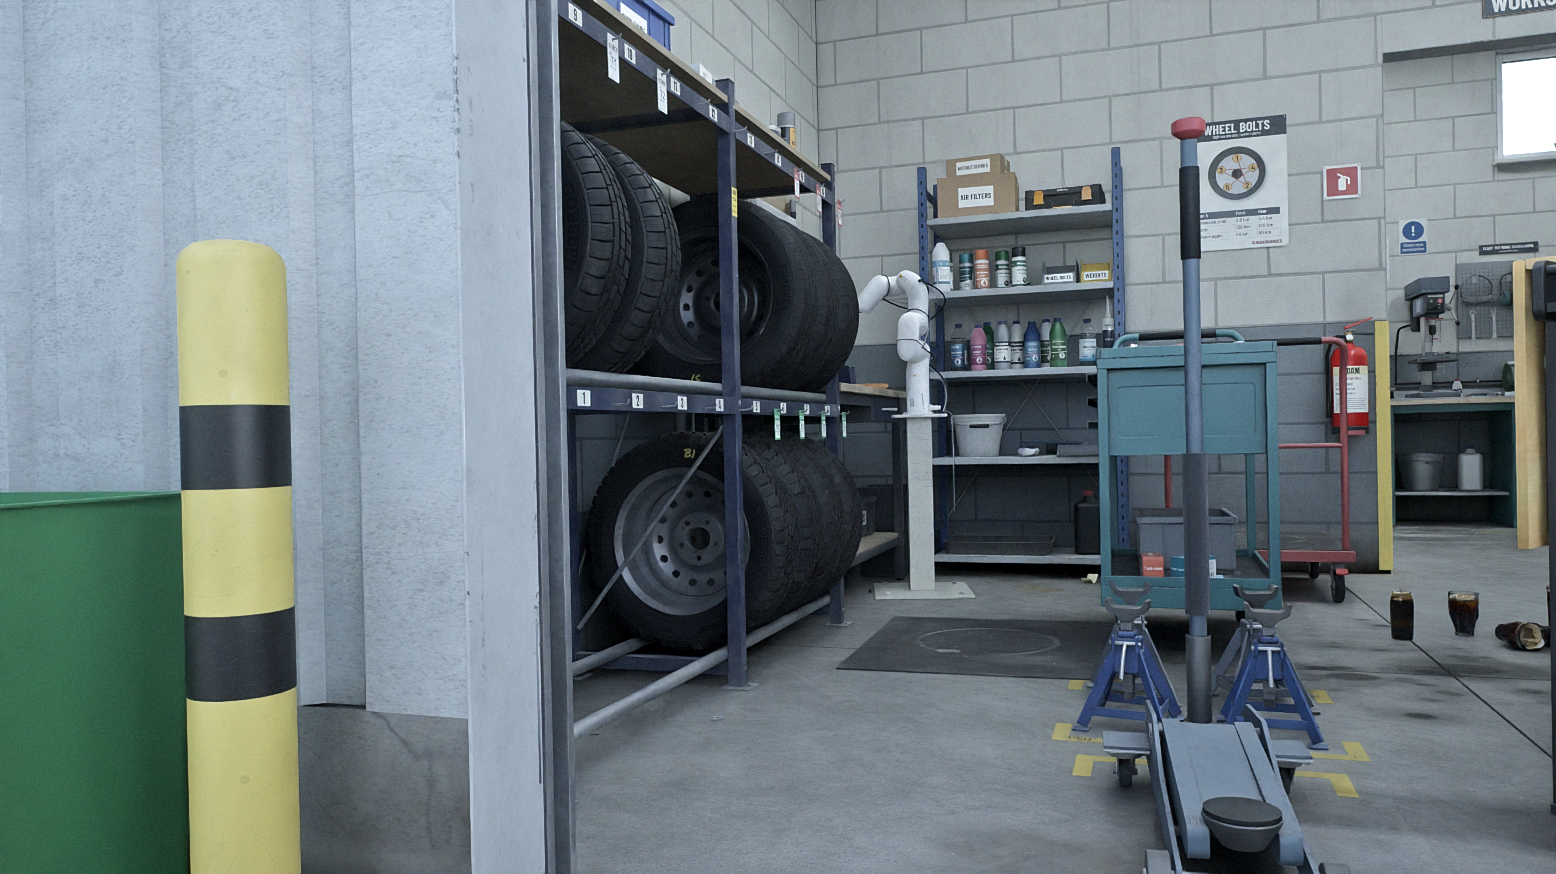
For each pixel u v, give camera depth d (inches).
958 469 214.06
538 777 55.50
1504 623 141.68
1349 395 185.32
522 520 54.53
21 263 60.20
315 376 53.88
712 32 169.42
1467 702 102.47
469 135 50.87
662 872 66.53
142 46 56.72
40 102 59.92
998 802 77.74
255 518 46.01
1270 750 71.13
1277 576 118.58
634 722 101.72
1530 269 64.86
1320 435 193.01
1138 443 124.19
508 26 54.16
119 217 56.97
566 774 58.52
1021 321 209.72
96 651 48.95
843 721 100.48
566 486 58.76
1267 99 195.12
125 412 57.00
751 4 186.28
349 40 53.08
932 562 178.36
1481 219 284.63
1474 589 170.59
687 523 135.39
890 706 105.61
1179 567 124.39
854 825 73.79
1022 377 201.83
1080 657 125.36
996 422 199.99
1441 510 288.48
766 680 117.94
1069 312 206.78
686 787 82.55
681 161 137.77
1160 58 200.98
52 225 59.74
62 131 58.22
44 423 60.12
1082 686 112.10
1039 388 208.82
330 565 53.85
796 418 181.44
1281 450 195.08
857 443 220.71
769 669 123.44
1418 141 289.15
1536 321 65.91
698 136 126.45
